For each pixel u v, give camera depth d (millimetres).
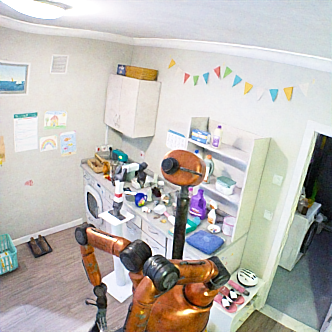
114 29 2127
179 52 2551
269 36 1455
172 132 2747
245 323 2287
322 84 1872
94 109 2777
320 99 1897
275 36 1416
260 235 2348
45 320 1540
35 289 1754
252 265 2450
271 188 2220
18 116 1890
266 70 2086
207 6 1022
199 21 1382
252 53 2108
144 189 2669
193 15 1242
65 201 2726
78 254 2476
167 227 2132
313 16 871
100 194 2676
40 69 1963
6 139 1831
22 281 1769
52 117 2295
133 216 2153
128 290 2270
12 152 1924
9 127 1831
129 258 904
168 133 2783
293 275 3173
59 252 2362
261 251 2369
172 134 2752
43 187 2390
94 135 2891
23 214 2172
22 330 1434
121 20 1595
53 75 2138
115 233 2084
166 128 2792
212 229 2261
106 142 3070
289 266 3216
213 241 2023
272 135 2144
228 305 1920
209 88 2410
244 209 2145
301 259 3548
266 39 1575
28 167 2150
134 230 2349
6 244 2014
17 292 1662
